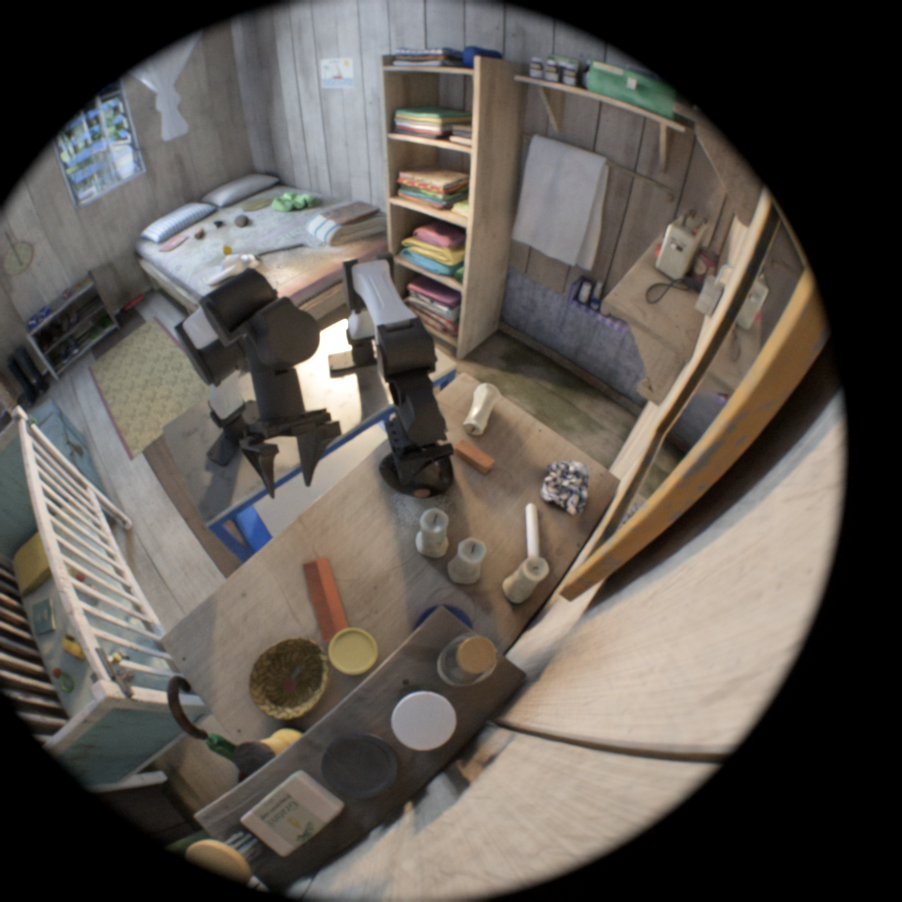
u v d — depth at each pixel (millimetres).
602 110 1019
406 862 144
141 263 2562
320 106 1953
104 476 1874
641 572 262
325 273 1885
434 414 564
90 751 567
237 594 713
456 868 105
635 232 1330
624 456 1276
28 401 2225
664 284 880
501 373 2152
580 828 77
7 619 922
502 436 894
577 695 197
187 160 2400
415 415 557
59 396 2285
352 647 613
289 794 261
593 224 1423
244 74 2044
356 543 769
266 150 2625
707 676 89
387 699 343
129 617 1054
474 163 1298
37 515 769
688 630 128
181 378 2249
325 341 1186
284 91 1998
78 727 491
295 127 2231
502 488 822
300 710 566
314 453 503
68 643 907
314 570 736
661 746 83
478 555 634
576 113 1110
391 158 1572
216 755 1133
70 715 813
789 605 67
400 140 1502
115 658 608
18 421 979
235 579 730
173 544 1655
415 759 305
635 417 1959
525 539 757
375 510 807
